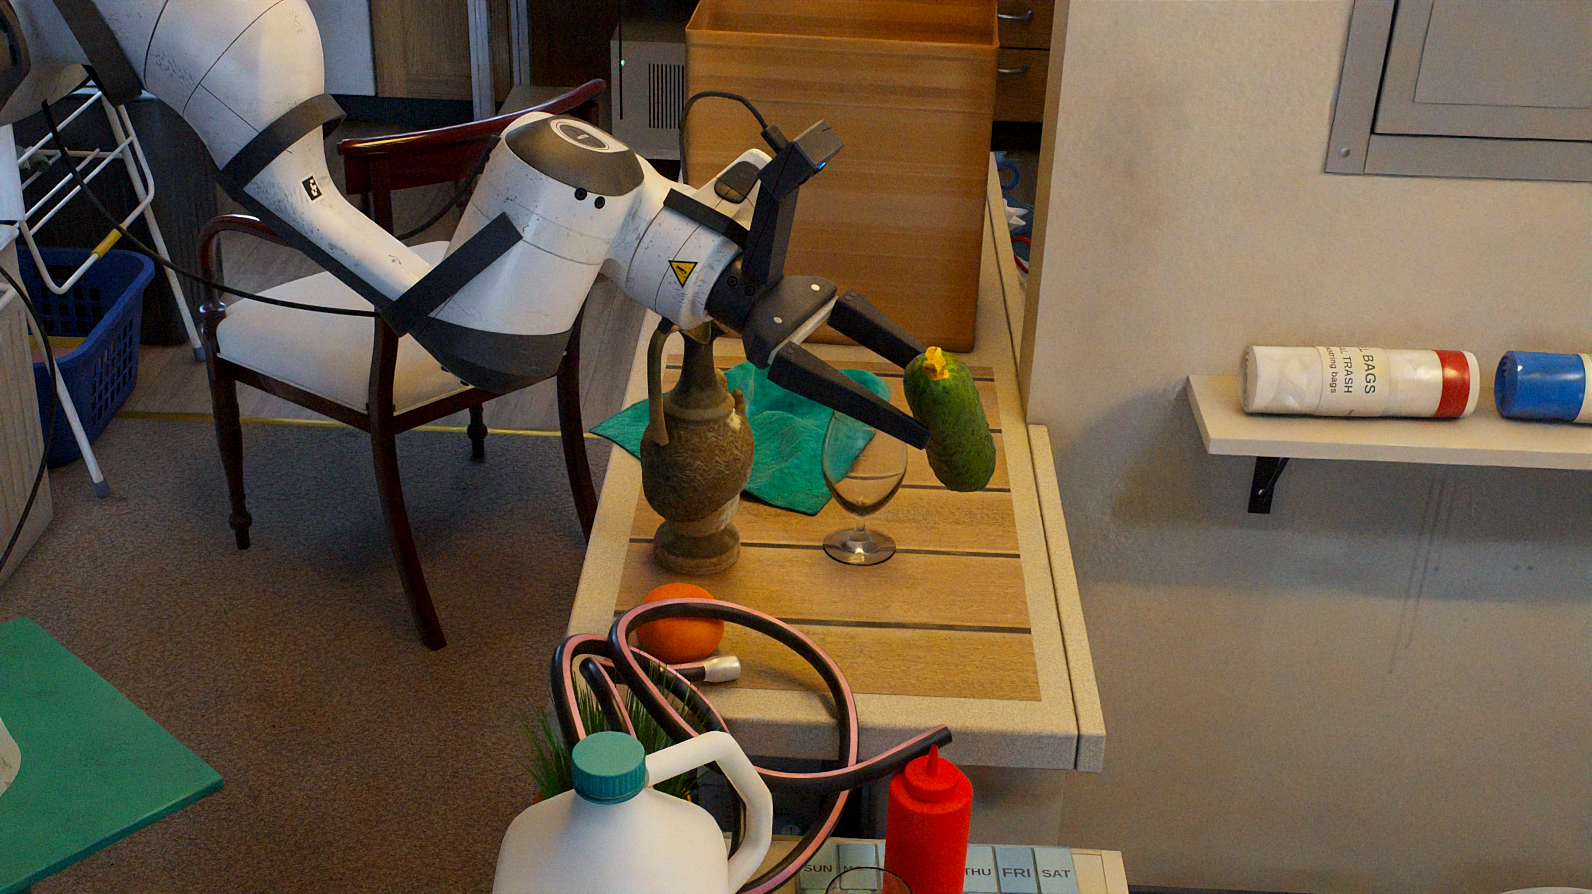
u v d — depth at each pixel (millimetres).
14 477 3177
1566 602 1901
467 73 5174
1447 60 1629
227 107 1175
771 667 1444
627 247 1256
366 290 1217
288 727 2853
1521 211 1703
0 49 1156
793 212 1241
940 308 1938
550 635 3092
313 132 1220
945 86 1825
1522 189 1693
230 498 3248
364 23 5115
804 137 1183
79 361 3409
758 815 1221
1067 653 1476
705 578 1555
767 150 1872
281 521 3388
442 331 1205
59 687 1644
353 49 5151
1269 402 1692
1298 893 2032
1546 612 1908
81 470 3531
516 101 4821
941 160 1861
